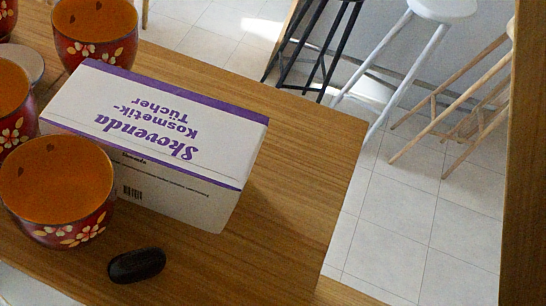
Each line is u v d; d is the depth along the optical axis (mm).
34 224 262
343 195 380
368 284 1578
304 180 387
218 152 304
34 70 429
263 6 2485
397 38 1822
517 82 311
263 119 323
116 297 321
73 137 301
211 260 340
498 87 1614
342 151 407
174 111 323
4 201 283
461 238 1701
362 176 1847
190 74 456
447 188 1832
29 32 482
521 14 277
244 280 332
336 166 397
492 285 1598
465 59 1761
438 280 1599
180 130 313
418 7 1382
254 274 336
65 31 412
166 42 2273
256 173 389
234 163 299
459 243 1689
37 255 336
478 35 1667
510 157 362
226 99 438
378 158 1905
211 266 338
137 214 360
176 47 2255
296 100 442
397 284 1583
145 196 345
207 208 321
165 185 317
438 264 1635
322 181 387
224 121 320
